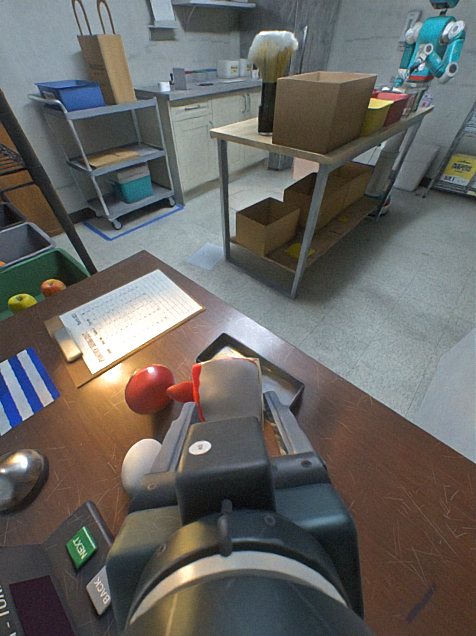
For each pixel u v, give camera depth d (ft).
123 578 0.243
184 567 0.199
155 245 7.105
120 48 5.672
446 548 1.061
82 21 5.920
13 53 5.413
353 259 6.568
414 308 5.373
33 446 1.343
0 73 5.420
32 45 5.550
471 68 7.357
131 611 0.210
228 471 0.253
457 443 2.313
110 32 6.369
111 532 1.093
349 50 8.871
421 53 5.182
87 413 1.458
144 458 1.116
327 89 2.988
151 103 6.504
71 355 1.662
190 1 6.649
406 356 4.575
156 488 0.337
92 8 5.933
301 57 8.119
